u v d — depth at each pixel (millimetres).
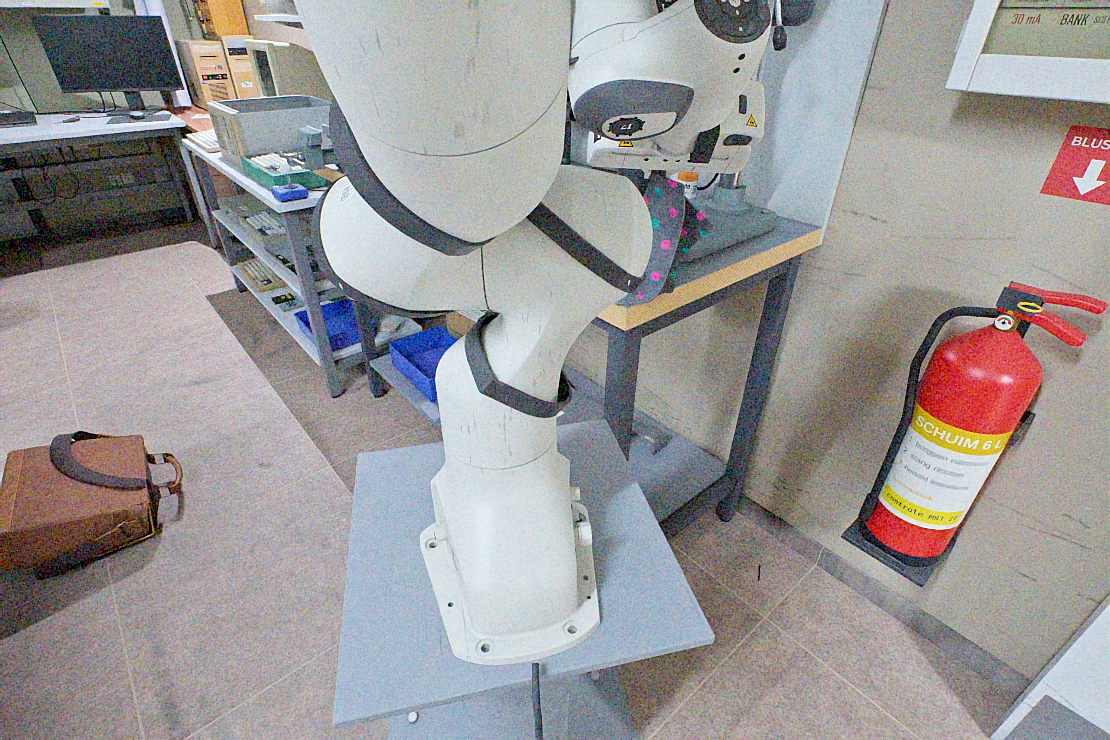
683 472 1533
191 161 3226
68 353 2384
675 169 723
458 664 495
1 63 3124
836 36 1005
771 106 1137
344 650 505
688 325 1545
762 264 1045
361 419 2005
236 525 1592
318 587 1422
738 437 1445
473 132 228
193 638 1305
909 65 956
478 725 744
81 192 3572
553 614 508
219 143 2203
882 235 1084
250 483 1733
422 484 682
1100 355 898
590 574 563
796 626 1335
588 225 390
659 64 481
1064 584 1054
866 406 1231
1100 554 993
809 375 1312
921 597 1292
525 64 210
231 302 2803
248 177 1949
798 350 1311
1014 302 872
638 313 857
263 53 2364
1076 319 905
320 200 409
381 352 2072
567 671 492
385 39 185
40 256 3318
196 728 1142
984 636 1209
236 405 2074
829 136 1073
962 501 1018
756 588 1422
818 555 1466
